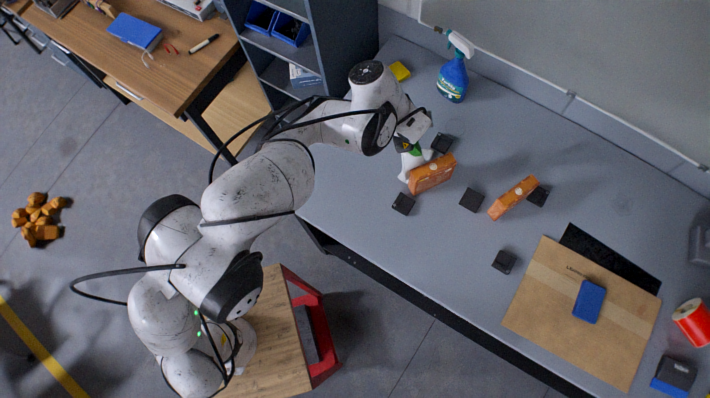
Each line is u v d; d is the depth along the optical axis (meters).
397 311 1.978
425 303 1.772
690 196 1.166
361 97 0.747
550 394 1.780
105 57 1.536
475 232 1.184
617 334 1.042
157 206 0.572
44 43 2.291
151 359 1.966
